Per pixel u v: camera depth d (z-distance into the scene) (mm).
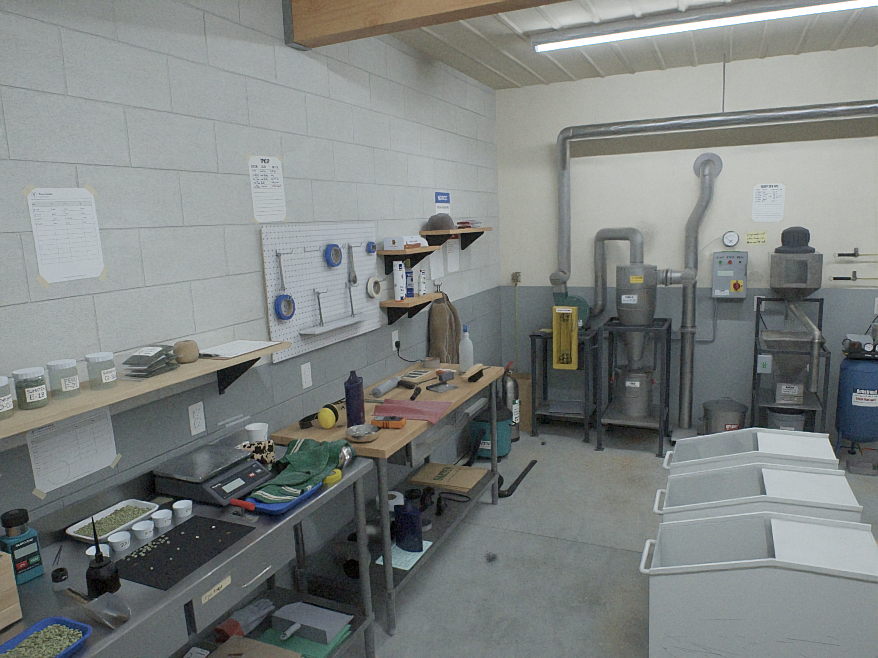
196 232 2341
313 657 2249
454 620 2833
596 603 2912
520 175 5301
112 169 2003
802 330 4623
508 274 5505
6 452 1728
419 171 4019
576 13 3330
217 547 1789
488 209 5206
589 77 4902
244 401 2616
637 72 4775
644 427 5249
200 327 2378
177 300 2271
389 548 2672
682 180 4783
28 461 1787
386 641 2706
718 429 4555
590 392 5389
